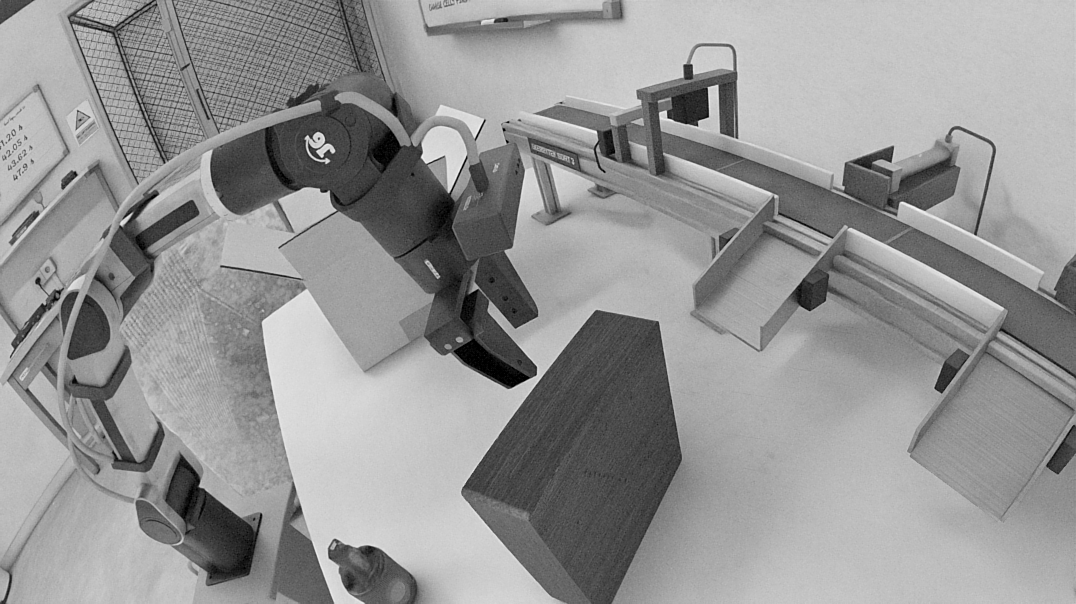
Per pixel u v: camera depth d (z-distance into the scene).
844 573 0.372
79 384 0.191
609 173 0.504
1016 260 0.345
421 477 0.421
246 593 0.422
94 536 1.149
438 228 0.274
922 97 0.471
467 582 0.365
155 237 0.173
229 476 0.987
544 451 0.249
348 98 0.179
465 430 0.452
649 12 0.627
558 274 0.592
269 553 0.453
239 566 0.436
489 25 0.795
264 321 0.592
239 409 0.963
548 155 0.569
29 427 0.985
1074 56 0.327
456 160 0.456
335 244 0.378
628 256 0.610
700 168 0.425
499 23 0.769
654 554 0.381
